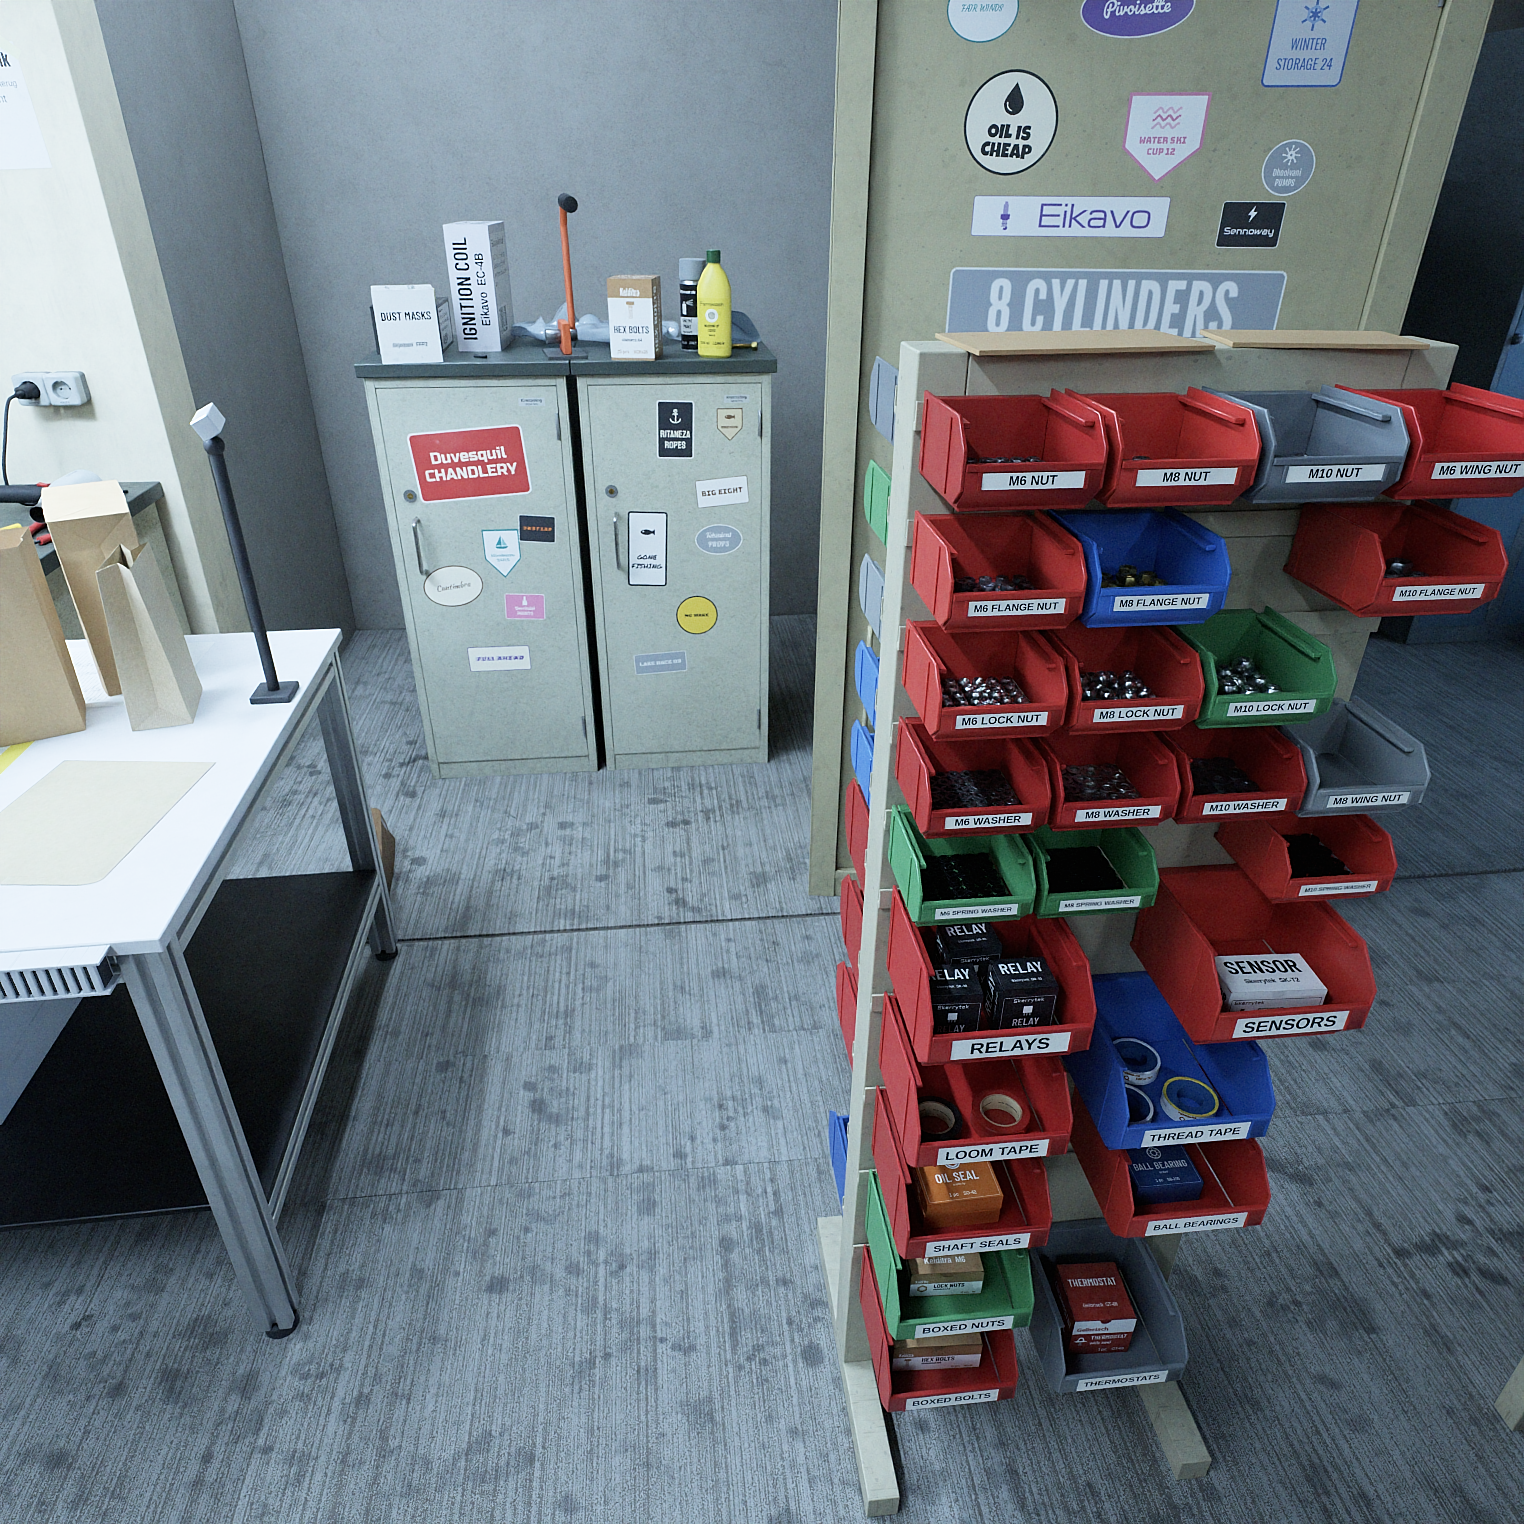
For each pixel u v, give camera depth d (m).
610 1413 1.396
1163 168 1.667
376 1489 1.314
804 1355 1.466
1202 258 1.723
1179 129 1.640
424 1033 2.015
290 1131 1.516
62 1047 1.656
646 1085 1.901
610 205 3.233
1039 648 0.840
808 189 3.270
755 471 2.550
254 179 2.995
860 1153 1.214
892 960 1.032
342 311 3.296
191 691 1.597
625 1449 1.357
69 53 2.027
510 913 2.345
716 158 3.202
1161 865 1.053
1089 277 1.753
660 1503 1.301
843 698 2.157
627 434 2.475
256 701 1.619
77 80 2.052
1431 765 2.958
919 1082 0.980
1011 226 1.728
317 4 2.916
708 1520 1.285
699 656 2.772
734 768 2.926
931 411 0.772
